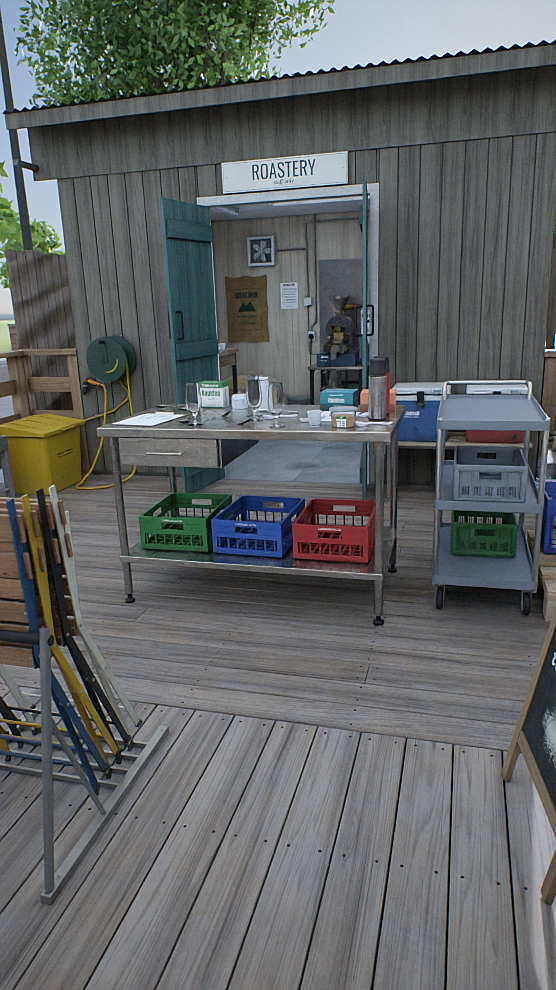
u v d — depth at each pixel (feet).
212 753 7.023
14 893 5.435
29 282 19.114
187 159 15.787
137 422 10.041
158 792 6.486
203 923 5.099
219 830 5.993
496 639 9.108
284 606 10.318
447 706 7.668
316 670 8.510
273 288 26.182
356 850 5.719
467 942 4.873
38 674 8.661
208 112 15.370
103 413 18.217
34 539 5.231
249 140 15.307
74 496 16.755
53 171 16.722
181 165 15.862
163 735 7.244
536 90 13.597
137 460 9.811
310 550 9.912
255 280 26.256
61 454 17.159
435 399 14.584
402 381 15.951
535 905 5.145
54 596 5.615
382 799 6.287
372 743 7.080
